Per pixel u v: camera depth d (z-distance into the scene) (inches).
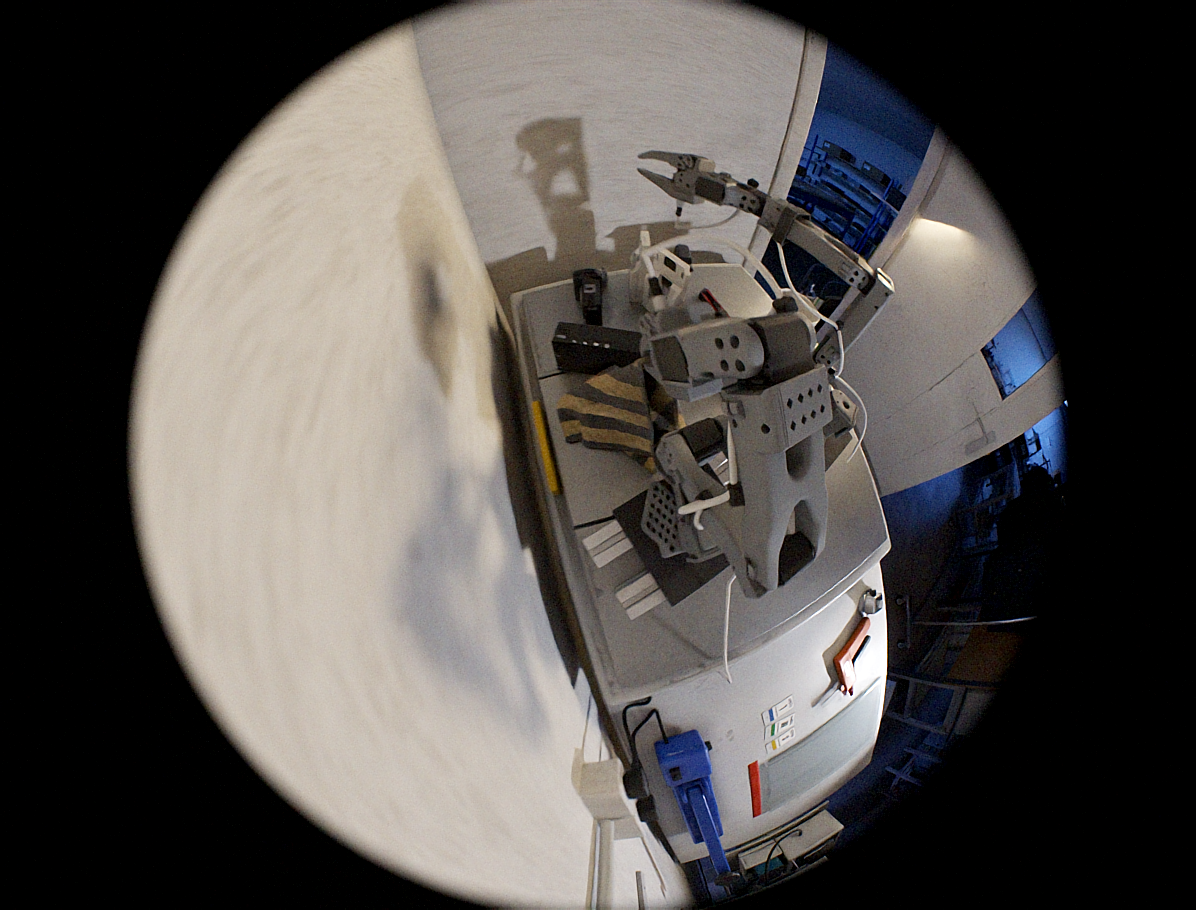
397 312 5.90
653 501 11.83
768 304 19.69
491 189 13.35
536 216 16.89
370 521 3.83
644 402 11.30
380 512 4.20
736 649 11.57
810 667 13.52
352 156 2.03
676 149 12.35
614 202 17.10
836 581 11.85
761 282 76.43
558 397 16.64
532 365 18.14
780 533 4.69
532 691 7.26
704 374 4.77
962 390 15.76
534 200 15.42
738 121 8.76
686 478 7.59
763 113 7.19
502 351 21.18
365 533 3.60
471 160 10.44
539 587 13.59
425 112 4.60
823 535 5.15
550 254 20.94
